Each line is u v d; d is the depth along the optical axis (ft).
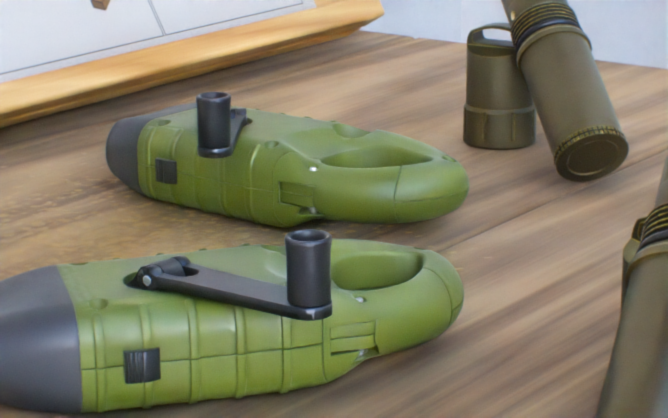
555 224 2.032
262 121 2.096
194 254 1.609
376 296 1.559
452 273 1.631
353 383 1.576
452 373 1.596
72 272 1.562
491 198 2.136
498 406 1.522
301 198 1.971
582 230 2.009
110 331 1.473
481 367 1.610
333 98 2.657
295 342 1.517
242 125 2.056
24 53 2.484
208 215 2.077
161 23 2.701
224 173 2.019
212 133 1.919
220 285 1.488
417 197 1.944
